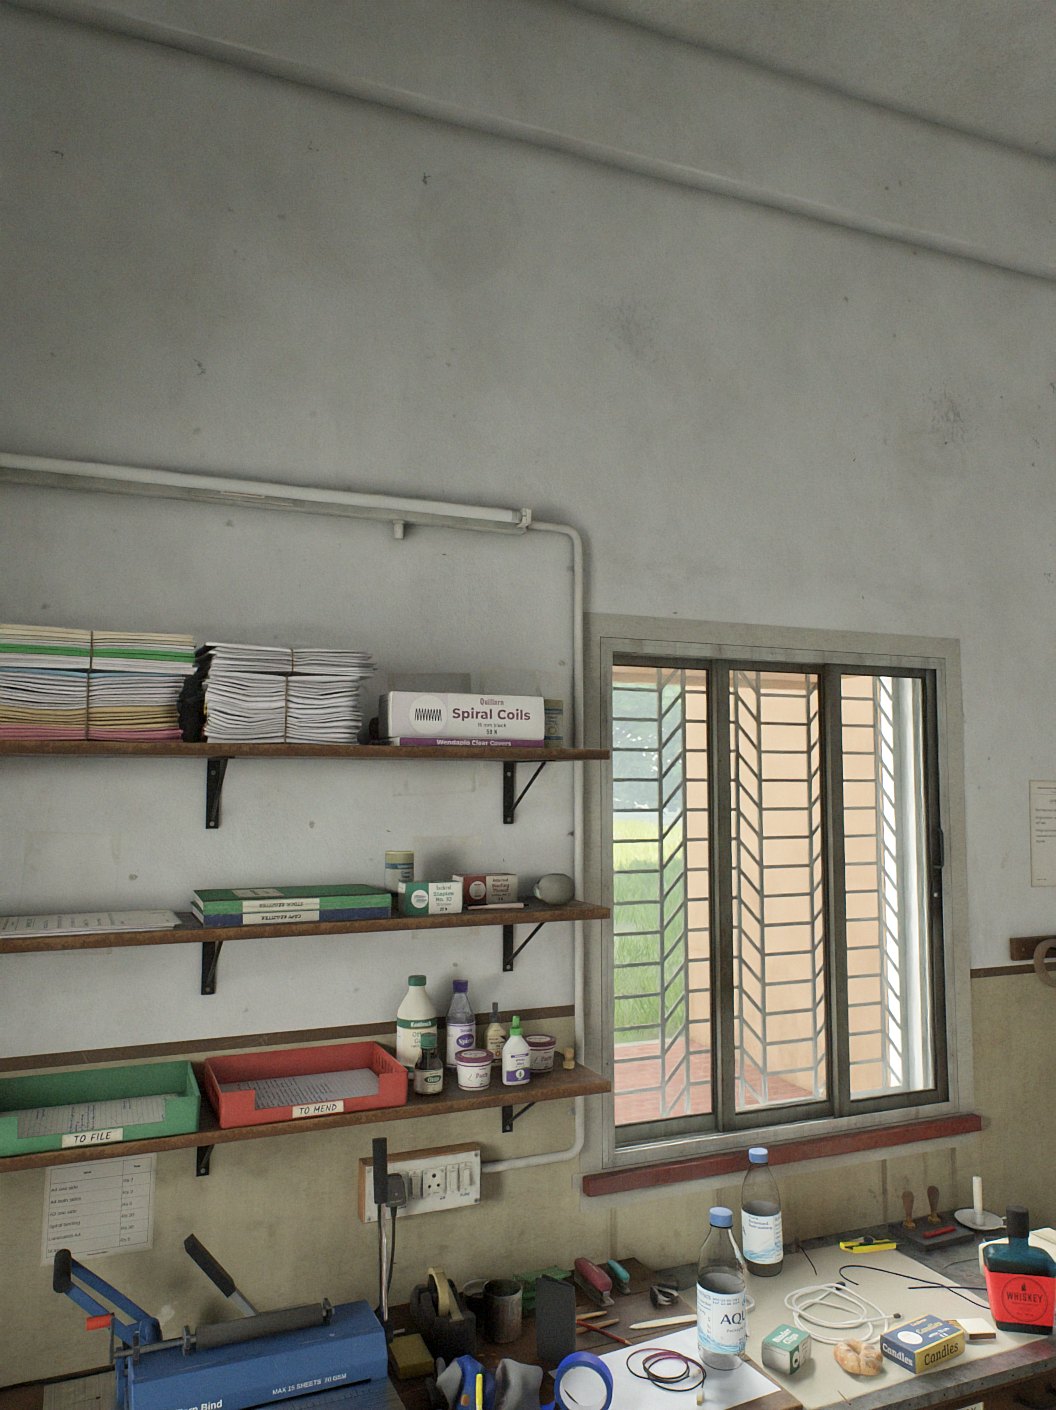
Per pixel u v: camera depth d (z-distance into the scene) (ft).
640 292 8.286
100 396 6.639
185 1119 5.760
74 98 6.703
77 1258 6.257
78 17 6.700
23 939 5.501
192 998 6.610
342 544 7.192
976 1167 9.022
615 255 8.218
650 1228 7.761
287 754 6.103
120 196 6.772
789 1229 8.236
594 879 7.765
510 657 7.631
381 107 7.526
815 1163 8.365
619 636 7.989
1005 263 9.826
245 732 6.220
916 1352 6.423
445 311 7.614
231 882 6.751
